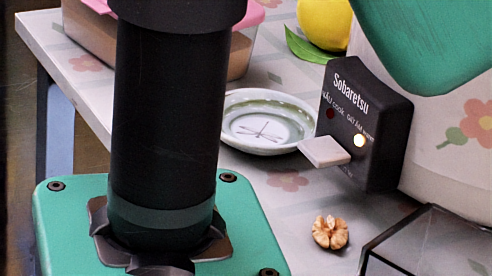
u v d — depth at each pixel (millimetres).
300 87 1022
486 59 235
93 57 1029
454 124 783
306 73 1047
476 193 801
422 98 792
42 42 1044
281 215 846
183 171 285
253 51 1074
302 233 830
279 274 298
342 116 834
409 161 819
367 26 233
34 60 1230
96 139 1324
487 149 780
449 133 788
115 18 967
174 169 284
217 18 262
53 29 1069
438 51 233
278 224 836
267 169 899
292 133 933
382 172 817
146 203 289
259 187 876
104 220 303
